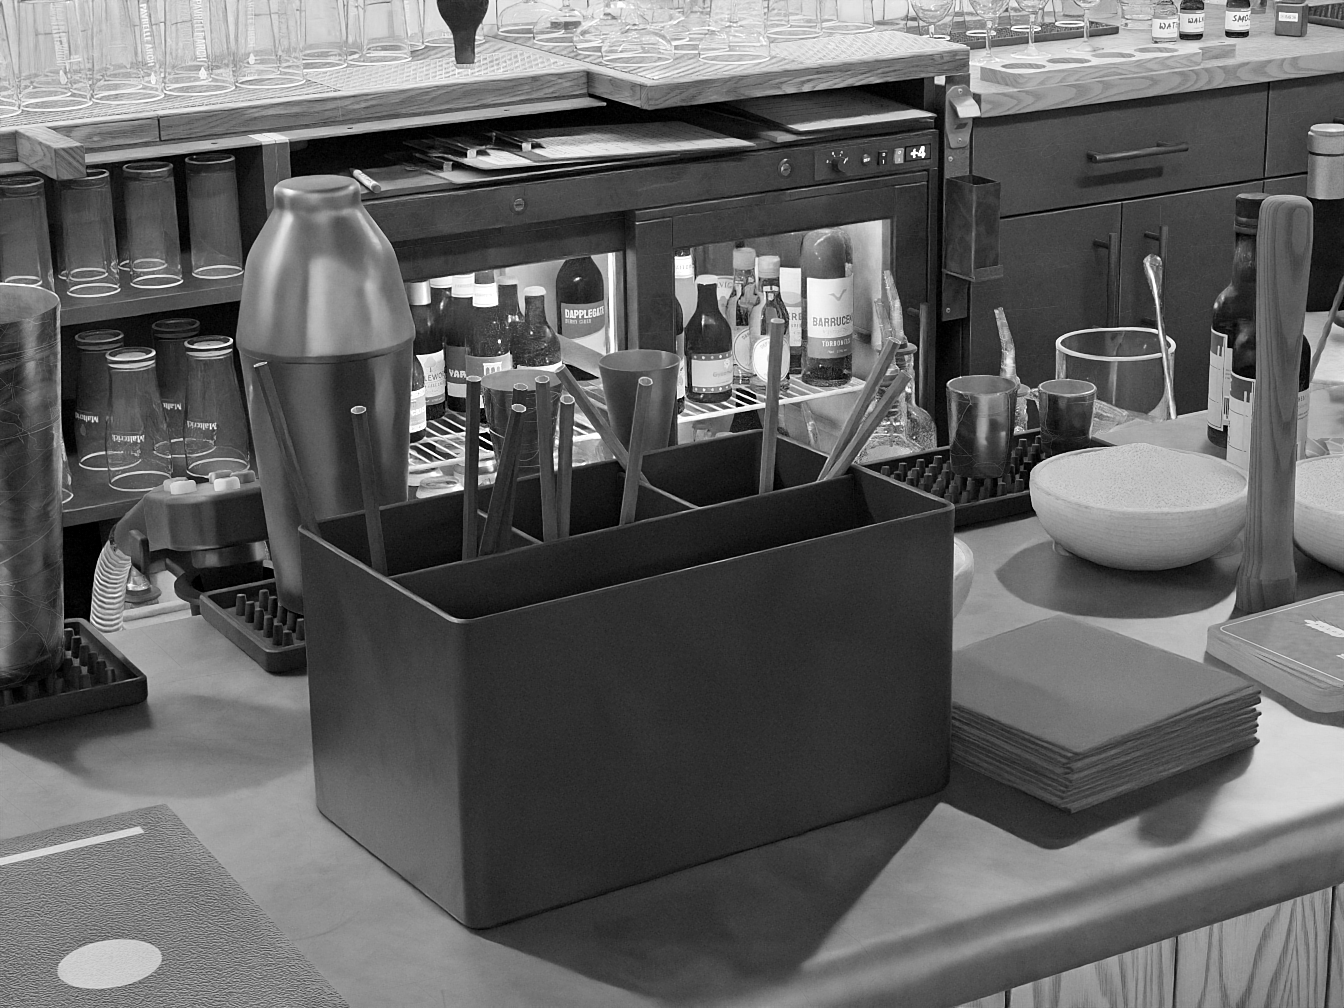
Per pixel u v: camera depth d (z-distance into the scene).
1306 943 1.527
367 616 1.062
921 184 3.685
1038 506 1.425
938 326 3.843
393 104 3.396
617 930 1.038
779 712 1.090
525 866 1.039
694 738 1.069
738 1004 0.990
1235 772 1.169
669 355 1.424
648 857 1.072
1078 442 1.566
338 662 1.095
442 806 1.036
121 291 3.264
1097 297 3.882
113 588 1.642
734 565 1.058
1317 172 2.034
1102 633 1.257
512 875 1.037
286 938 1.027
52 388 1.226
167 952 1.018
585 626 1.026
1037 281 3.818
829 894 1.064
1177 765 1.167
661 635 1.047
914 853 1.098
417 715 1.040
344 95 3.359
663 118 3.740
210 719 1.248
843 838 1.113
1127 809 1.135
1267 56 3.917
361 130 3.332
